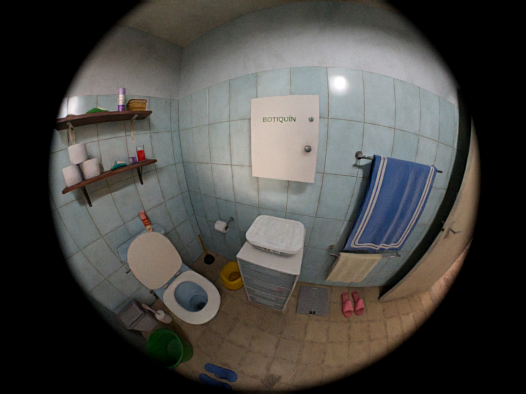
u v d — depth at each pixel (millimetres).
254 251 602
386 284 655
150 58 446
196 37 570
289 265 511
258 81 591
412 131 361
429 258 286
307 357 285
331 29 335
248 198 867
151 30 293
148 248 511
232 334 493
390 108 386
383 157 419
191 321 367
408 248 507
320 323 548
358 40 309
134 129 547
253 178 801
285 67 520
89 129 245
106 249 338
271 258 557
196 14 328
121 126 450
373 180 465
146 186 700
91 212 288
